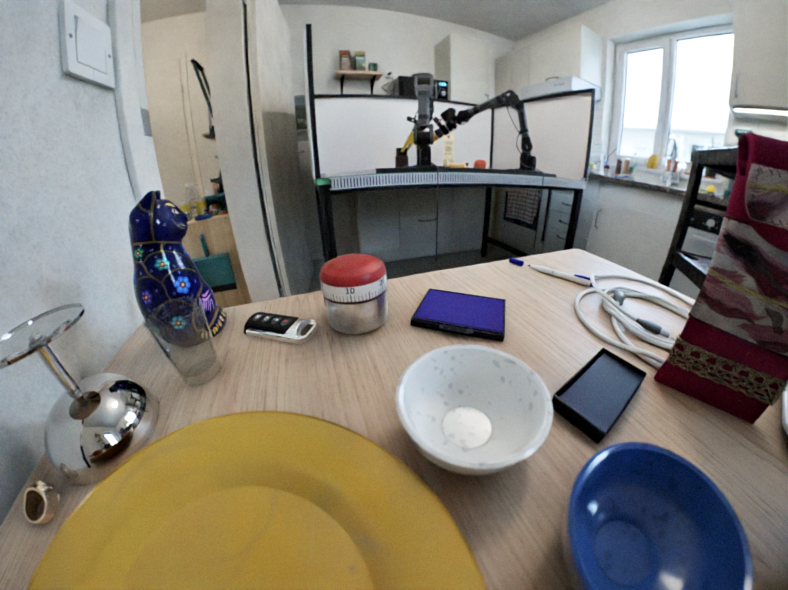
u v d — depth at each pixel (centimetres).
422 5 167.4
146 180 28.0
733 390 10.6
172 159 170.6
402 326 24.5
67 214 15.3
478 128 200.7
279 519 9.1
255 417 12.9
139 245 16.0
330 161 176.7
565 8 142.3
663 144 136.8
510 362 14.9
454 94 203.3
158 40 123.6
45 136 11.5
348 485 10.1
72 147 15.0
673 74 110.2
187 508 8.6
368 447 11.6
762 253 8.0
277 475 10.7
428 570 6.8
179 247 19.0
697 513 5.7
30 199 10.9
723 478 7.6
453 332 22.5
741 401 10.2
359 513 9.1
